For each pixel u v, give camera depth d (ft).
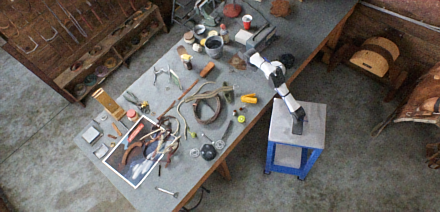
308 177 8.875
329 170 8.884
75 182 9.892
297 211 8.464
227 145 6.443
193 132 6.608
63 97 11.723
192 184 6.140
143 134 6.872
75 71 10.180
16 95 12.132
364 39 9.088
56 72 10.117
